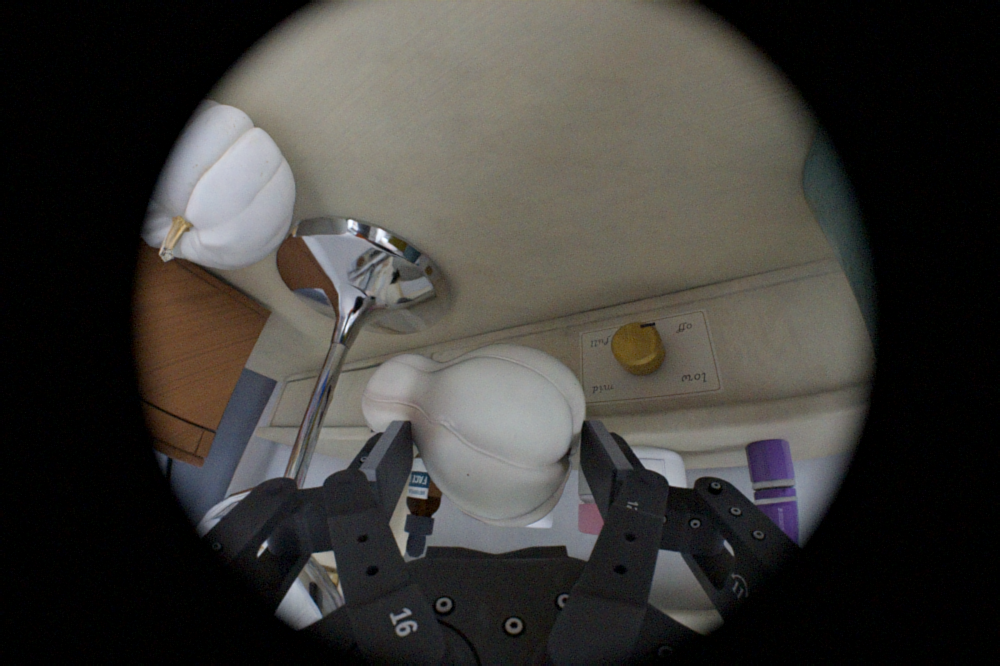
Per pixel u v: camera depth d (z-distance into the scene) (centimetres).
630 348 16.6
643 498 8.1
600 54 9.4
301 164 13.9
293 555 7.9
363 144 12.9
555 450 10.9
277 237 13.4
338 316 18.9
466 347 26.4
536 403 10.8
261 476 60.7
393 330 23.8
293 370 39.6
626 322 19.9
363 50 9.7
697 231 15.0
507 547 30.3
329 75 10.5
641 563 5.6
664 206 14.1
